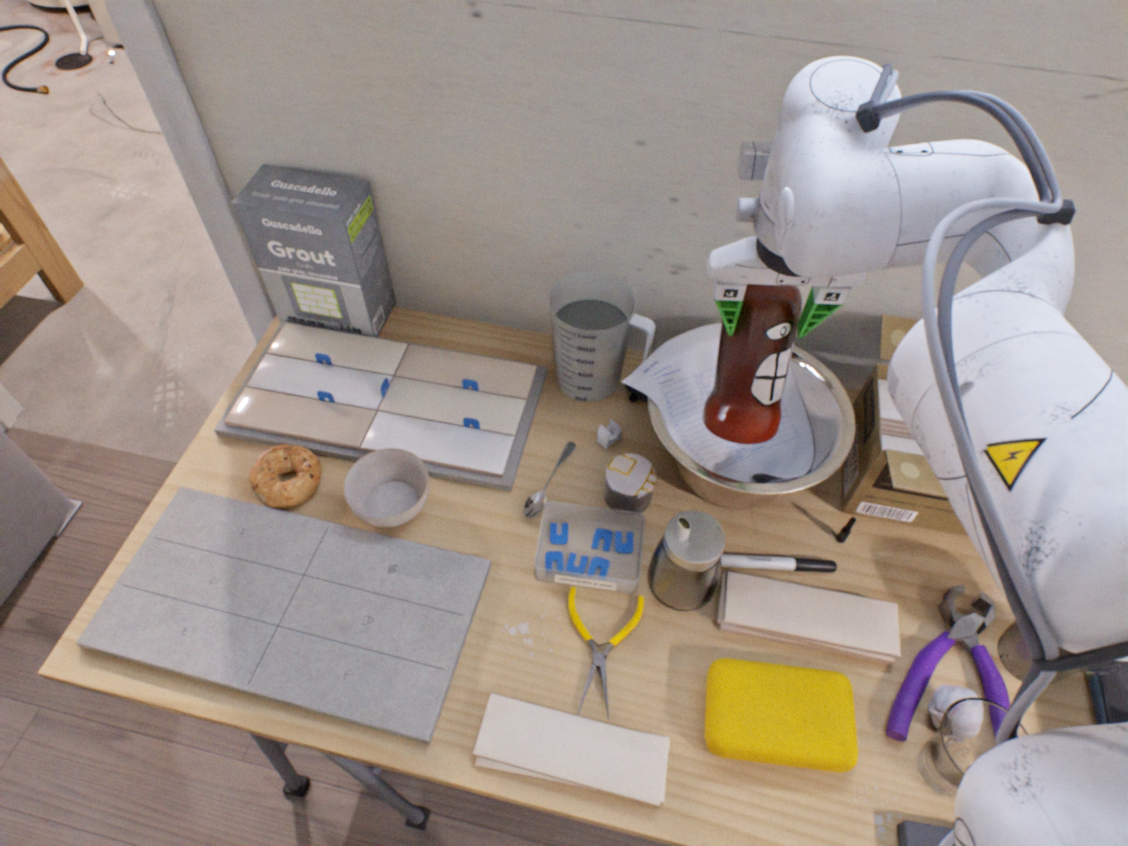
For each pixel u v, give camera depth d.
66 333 2.189
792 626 0.804
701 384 0.935
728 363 0.760
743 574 0.842
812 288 0.681
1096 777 0.272
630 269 1.000
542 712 0.754
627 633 0.816
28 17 3.390
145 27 0.869
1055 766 0.279
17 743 1.497
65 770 1.468
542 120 0.859
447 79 0.847
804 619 0.809
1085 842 0.256
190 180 1.040
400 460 0.924
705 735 0.739
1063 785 0.271
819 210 0.443
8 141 2.787
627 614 0.838
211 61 0.900
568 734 0.742
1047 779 0.274
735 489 0.801
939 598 0.854
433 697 0.767
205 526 0.885
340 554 0.865
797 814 0.716
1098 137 0.734
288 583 0.842
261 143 0.979
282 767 1.269
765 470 0.934
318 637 0.804
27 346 2.156
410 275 1.105
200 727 1.520
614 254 0.986
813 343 1.026
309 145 0.963
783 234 0.467
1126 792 0.267
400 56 0.838
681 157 0.855
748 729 0.722
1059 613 0.275
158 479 1.884
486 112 0.868
